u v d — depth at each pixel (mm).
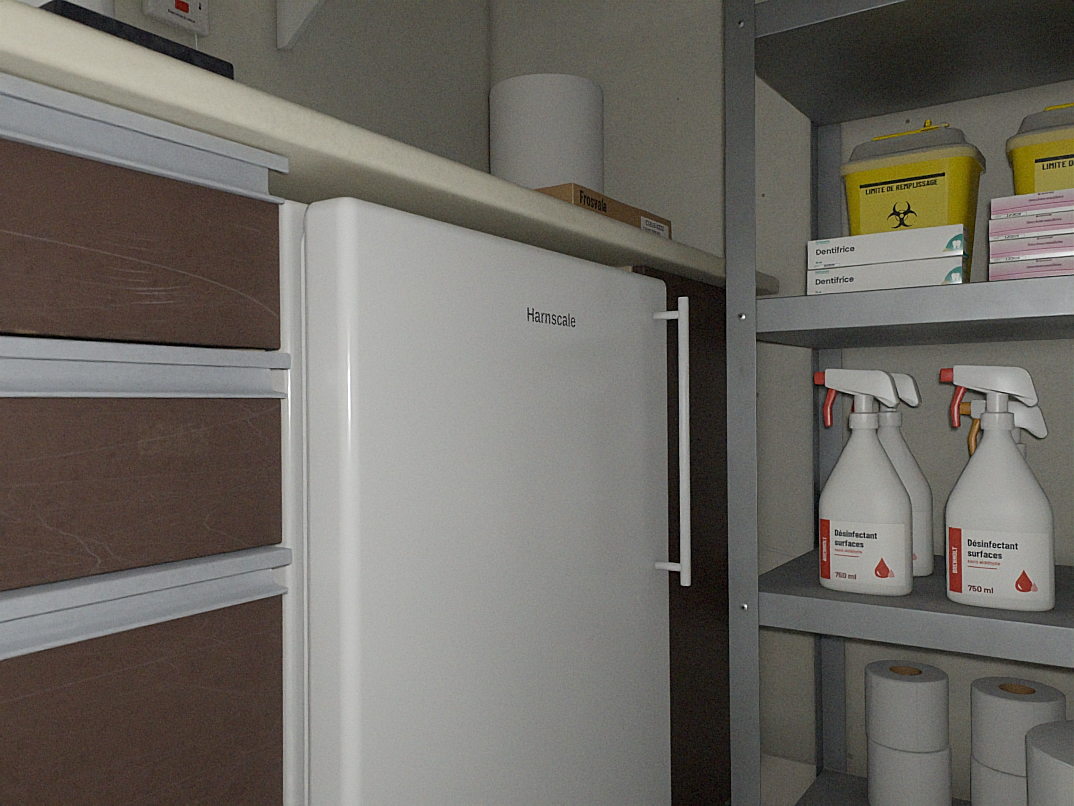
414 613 698
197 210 582
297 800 681
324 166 663
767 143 1488
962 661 1331
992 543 989
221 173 612
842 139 1421
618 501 985
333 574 649
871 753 1294
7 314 484
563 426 888
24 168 492
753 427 1084
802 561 1288
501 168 1418
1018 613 968
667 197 1588
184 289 574
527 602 832
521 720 822
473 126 1752
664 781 1078
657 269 1169
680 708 1217
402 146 692
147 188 553
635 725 1015
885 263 1045
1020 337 1206
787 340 1218
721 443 1350
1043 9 1020
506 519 804
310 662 664
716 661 1327
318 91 1413
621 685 988
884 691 1268
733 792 1102
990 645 947
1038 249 956
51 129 516
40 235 499
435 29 1657
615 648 976
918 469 1182
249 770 615
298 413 683
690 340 1254
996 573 987
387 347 674
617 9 1641
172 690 565
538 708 847
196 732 580
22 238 491
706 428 1301
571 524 900
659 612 1070
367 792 654
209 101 544
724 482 1359
